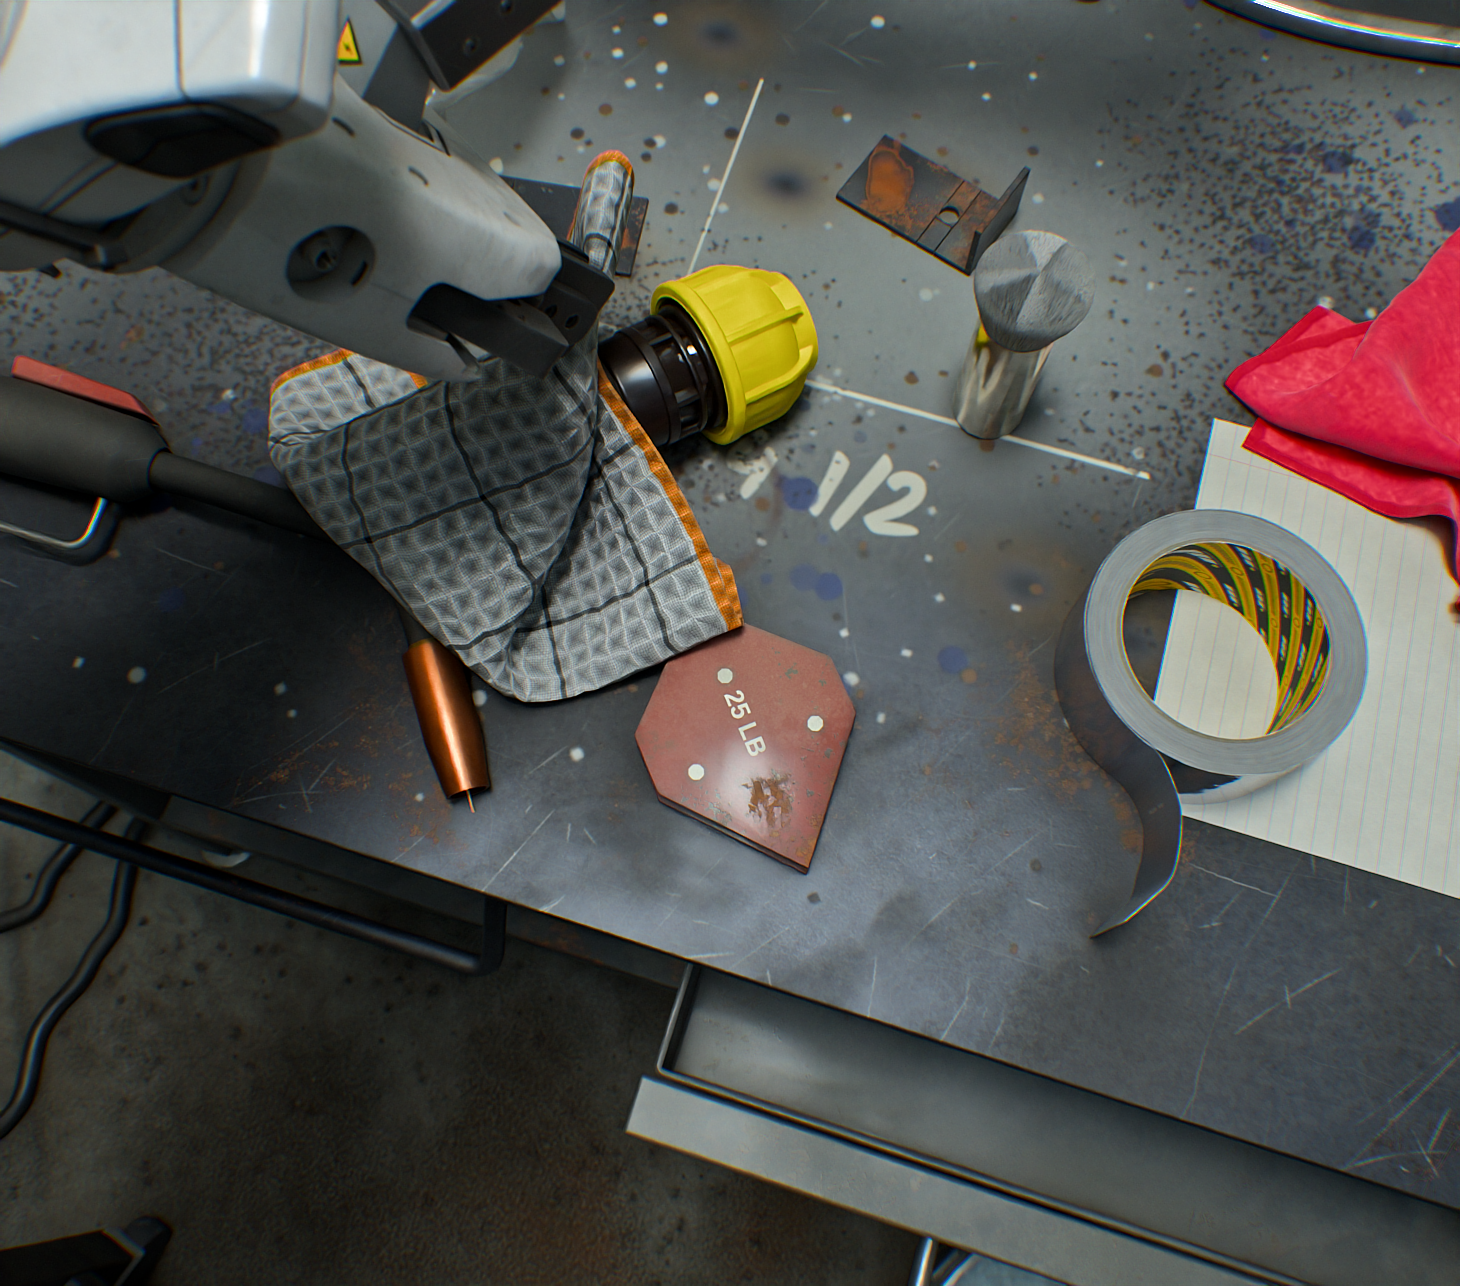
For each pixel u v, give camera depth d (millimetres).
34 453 511
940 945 481
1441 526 536
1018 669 516
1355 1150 458
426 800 499
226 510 538
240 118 231
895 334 566
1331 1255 560
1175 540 483
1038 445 548
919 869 490
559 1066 1276
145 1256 1186
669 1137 504
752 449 548
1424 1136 460
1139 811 495
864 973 478
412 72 323
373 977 1304
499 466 469
